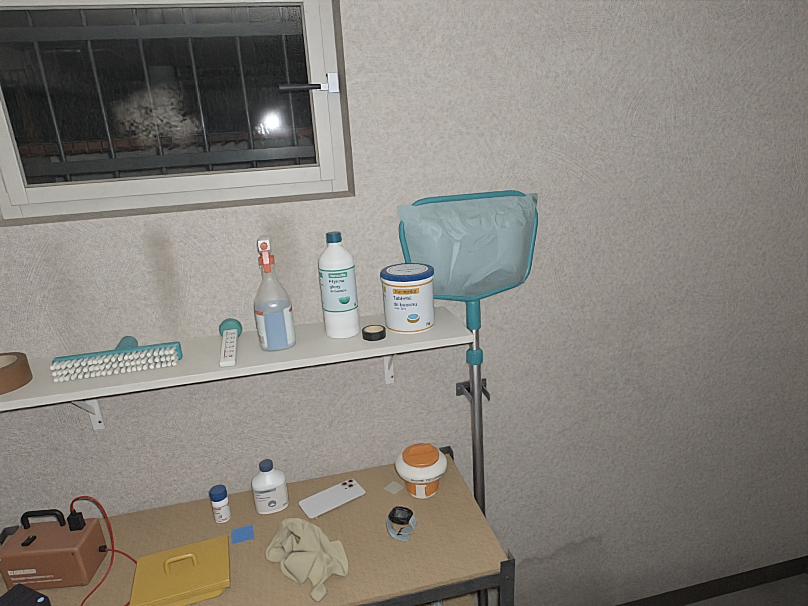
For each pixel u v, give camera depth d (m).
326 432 1.455
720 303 1.623
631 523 1.820
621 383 1.630
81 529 1.170
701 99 1.407
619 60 1.326
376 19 1.176
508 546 1.727
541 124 1.330
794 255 1.631
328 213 1.279
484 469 1.612
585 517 1.764
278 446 1.435
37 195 1.228
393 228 1.326
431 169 1.302
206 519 1.337
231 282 1.277
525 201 1.353
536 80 1.295
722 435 1.792
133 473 1.366
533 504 1.697
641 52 1.332
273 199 1.318
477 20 1.223
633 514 1.810
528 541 1.740
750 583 2.062
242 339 1.269
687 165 1.456
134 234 1.197
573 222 1.431
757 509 1.943
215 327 1.300
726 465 1.839
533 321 1.495
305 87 1.247
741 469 1.862
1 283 1.166
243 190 1.343
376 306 1.377
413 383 1.469
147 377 1.099
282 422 1.416
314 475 1.487
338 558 1.165
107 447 1.330
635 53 1.330
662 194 1.466
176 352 1.158
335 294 1.199
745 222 1.555
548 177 1.377
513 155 1.338
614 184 1.424
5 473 1.293
